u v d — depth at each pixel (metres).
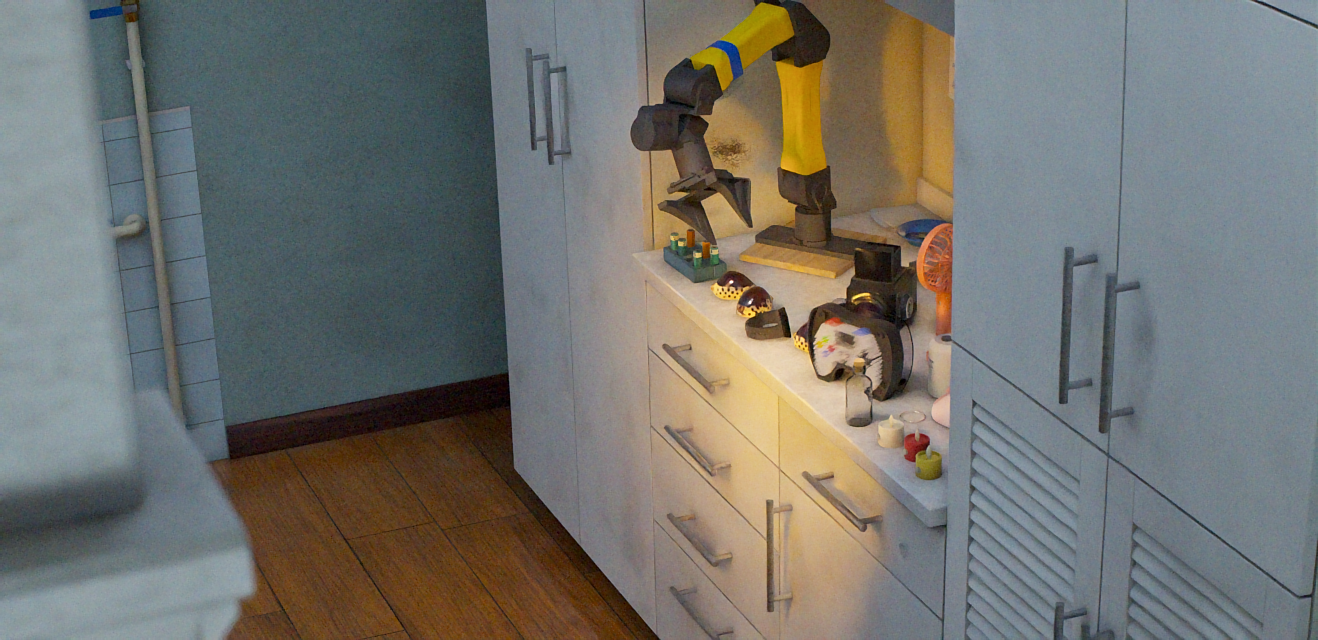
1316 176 2.476
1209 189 2.673
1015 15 3.010
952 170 4.406
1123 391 2.935
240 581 0.821
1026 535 3.257
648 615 4.777
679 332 4.336
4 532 0.830
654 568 4.696
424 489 5.593
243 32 5.437
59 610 0.807
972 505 3.392
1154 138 2.762
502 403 5.952
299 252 5.674
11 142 0.779
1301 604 2.652
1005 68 3.061
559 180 4.798
